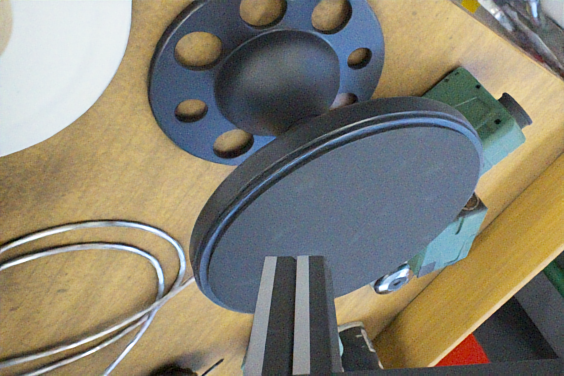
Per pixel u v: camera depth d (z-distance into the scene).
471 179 0.256
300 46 0.282
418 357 0.652
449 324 0.634
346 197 0.211
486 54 0.397
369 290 0.594
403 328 0.679
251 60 0.273
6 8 0.171
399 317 0.687
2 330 0.351
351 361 0.591
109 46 0.195
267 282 0.117
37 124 0.203
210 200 0.189
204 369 0.531
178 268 0.395
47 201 0.295
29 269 0.324
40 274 0.331
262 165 0.180
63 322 0.374
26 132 0.203
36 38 0.181
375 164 0.203
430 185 0.239
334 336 0.099
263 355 0.090
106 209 0.320
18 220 0.295
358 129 0.184
